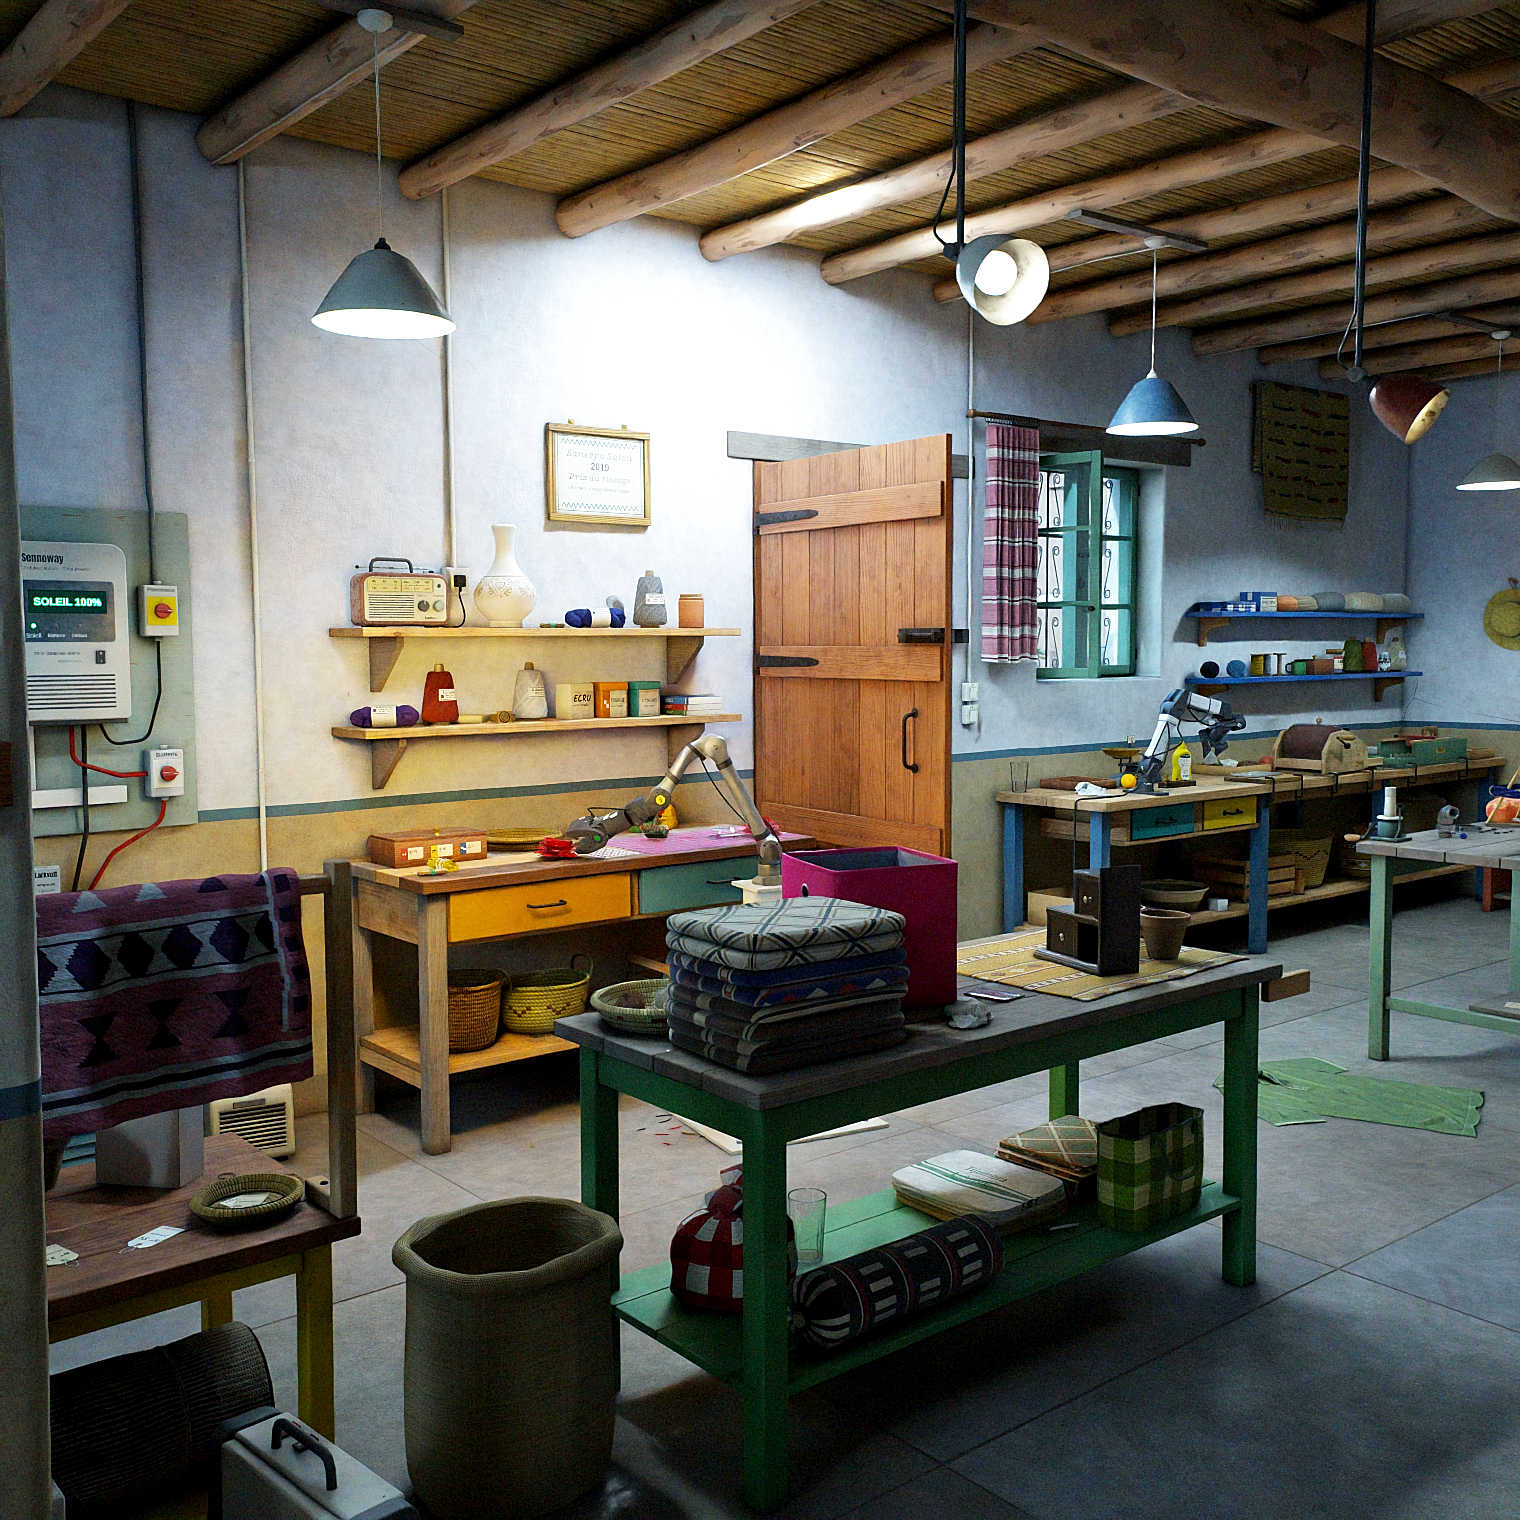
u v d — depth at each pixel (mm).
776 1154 2492
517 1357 2466
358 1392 2944
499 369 4921
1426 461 8533
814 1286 2645
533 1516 2515
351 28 3522
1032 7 2721
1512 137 3795
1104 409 6882
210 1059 2277
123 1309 2263
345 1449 2741
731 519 5557
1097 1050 3031
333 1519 1968
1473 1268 3504
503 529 4786
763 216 5142
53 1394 2310
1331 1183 4035
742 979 2494
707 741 4458
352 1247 3634
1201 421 7350
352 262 3224
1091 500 6506
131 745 4236
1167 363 7157
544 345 5022
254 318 4412
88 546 4030
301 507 4527
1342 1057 5232
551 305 5031
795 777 5495
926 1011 2938
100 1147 2605
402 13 3246
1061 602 6638
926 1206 3283
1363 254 3006
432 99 4150
